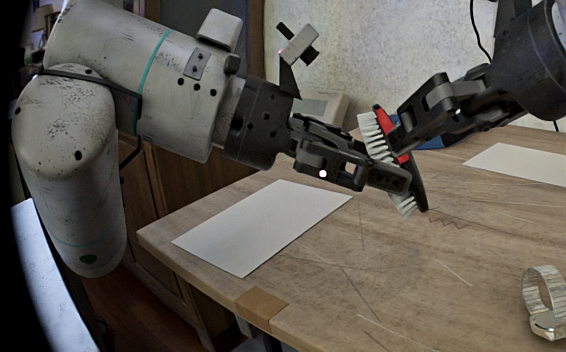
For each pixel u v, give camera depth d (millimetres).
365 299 369
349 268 413
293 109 1054
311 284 379
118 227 278
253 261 398
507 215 545
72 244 219
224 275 368
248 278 371
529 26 266
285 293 360
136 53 246
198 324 1029
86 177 192
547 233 506
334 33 1069
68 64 197
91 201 210
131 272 1218
